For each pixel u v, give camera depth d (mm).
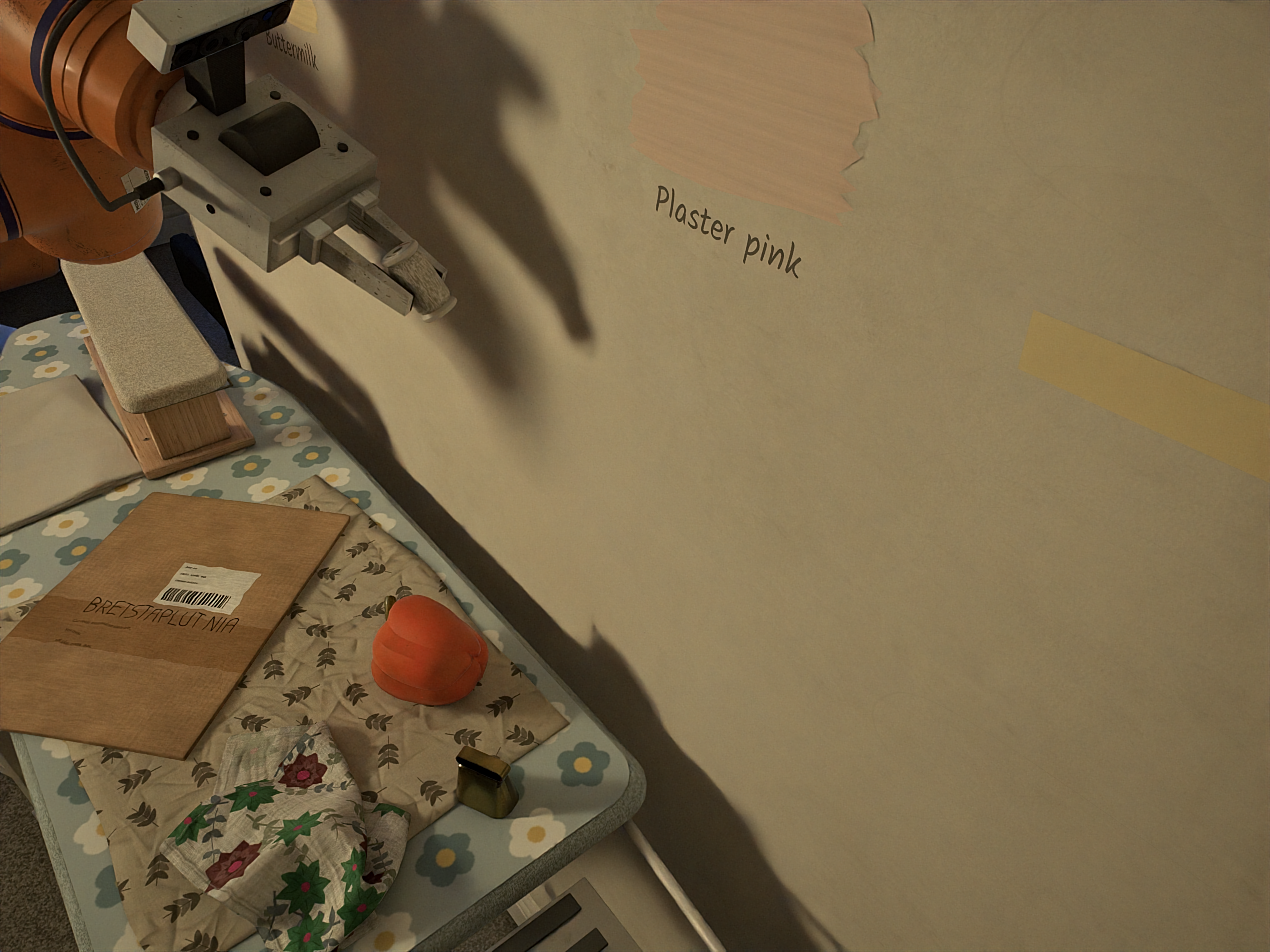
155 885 631
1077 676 385
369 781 689
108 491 964
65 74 539
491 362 724
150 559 873
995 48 305
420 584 844
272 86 583
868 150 361
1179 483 316
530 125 543
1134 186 288
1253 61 252
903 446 410
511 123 559
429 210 701
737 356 477
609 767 694
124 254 727
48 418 1058
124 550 885
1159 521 327
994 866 481
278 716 737
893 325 386
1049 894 455
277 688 758
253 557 872
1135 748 377
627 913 1036
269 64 843
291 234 548
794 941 713
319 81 768
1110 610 359
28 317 3105
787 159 395
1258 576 308
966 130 325
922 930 561
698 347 500
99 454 1001
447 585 846
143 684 759
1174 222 284
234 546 885
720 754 684
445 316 760
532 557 826
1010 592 395
